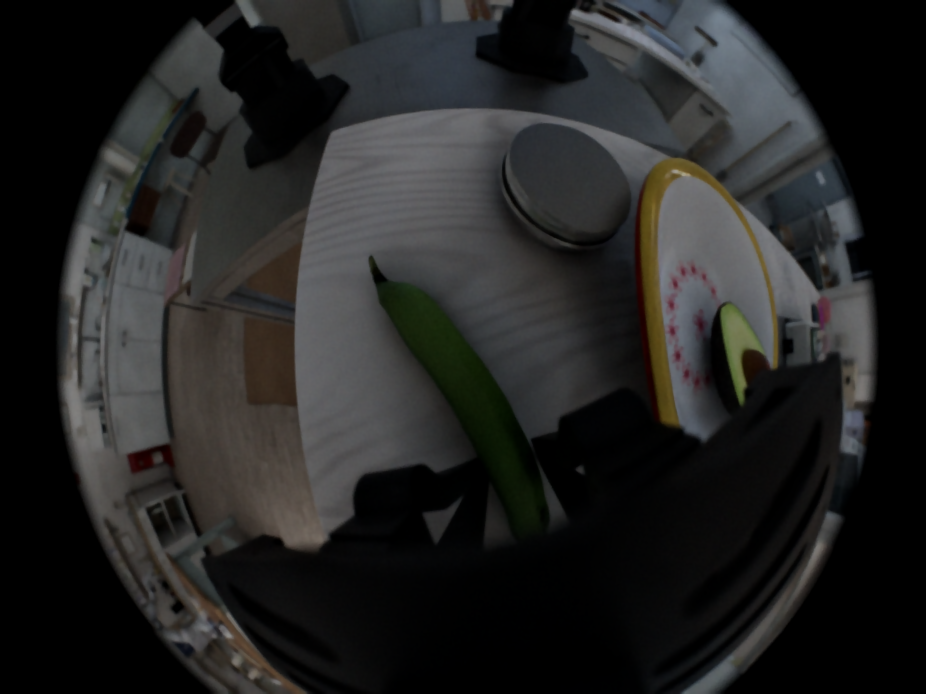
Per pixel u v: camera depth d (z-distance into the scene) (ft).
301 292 0.409
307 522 3.241
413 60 0.707
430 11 2.942
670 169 0.269
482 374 0.332
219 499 3.154
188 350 3.303
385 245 0.415
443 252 0.416
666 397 0.251
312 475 0.394
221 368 3.322
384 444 0.401
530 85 0.704
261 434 3.297
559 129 0.333
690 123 1.961
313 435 0.398
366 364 0.406
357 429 0.401
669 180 0.274
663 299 0.399
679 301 0.401
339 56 0.714
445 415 0.405
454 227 0.419
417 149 0.426
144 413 1.985
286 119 0.584
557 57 0.628
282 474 3.275
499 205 0.422
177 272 2.077
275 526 3.202
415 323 0.338
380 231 0.416
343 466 0.397
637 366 0.414
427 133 0.428
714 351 0.346
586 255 0.421
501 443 0.312
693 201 0.322
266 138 0.619
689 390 0.393
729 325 0.314
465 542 0.227
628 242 0.425
